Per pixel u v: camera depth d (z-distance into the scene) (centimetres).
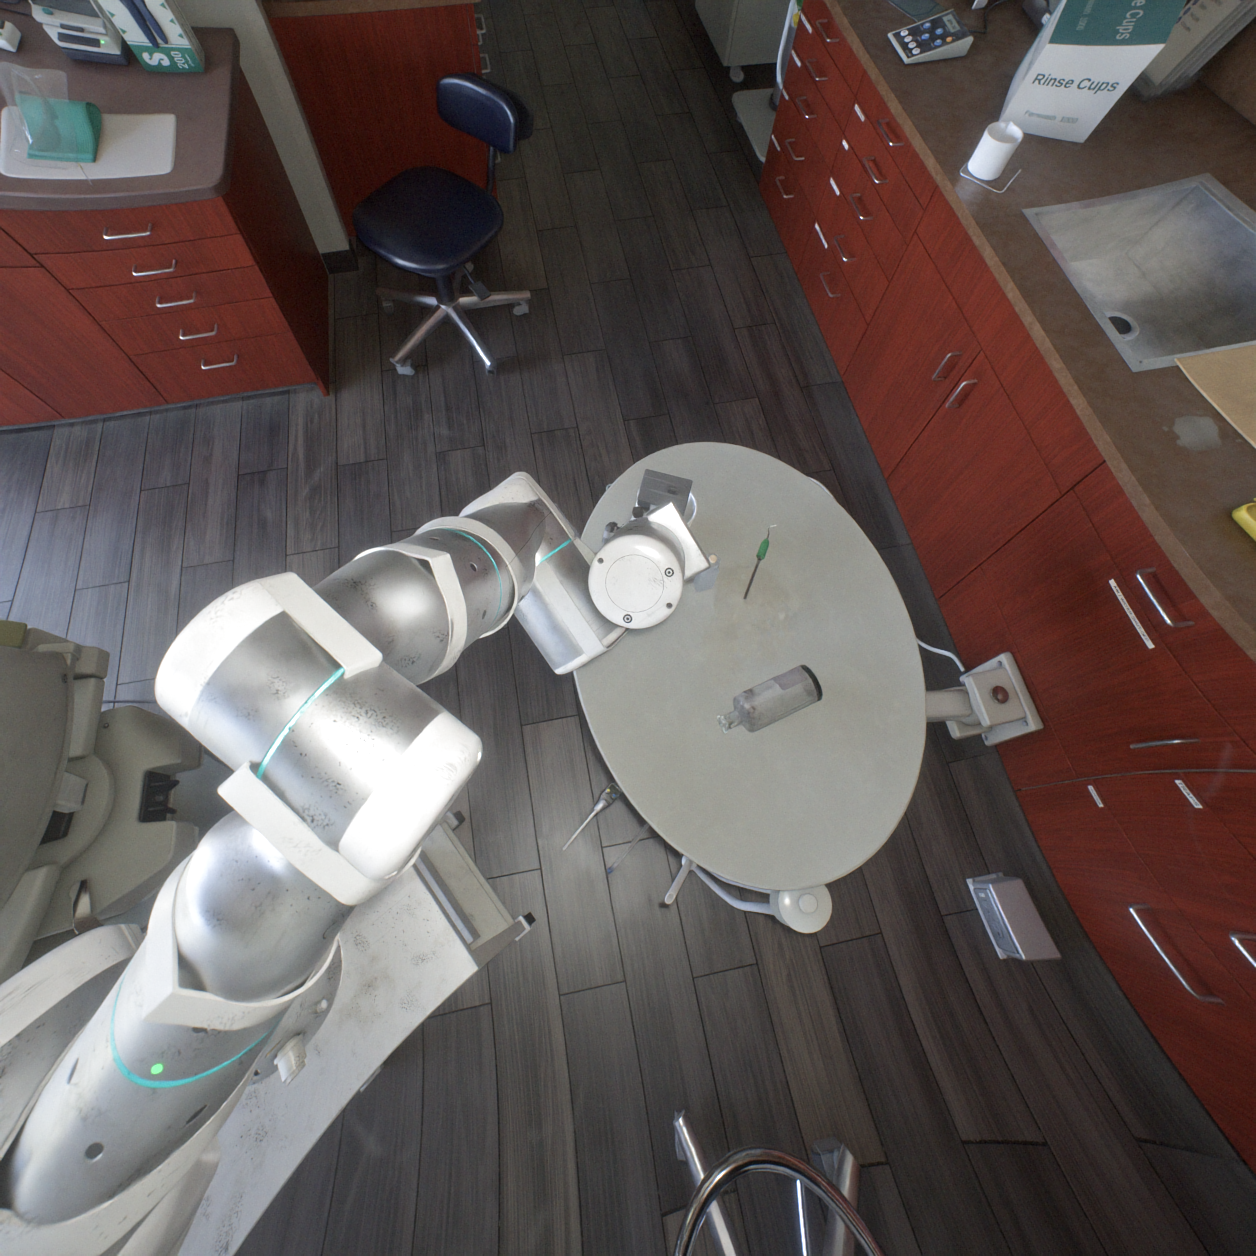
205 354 204.7
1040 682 154.7
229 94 172.2
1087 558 135.8
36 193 153.6
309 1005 83.8
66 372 200.3
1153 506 116.3
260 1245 145.1
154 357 201.6
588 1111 149.1
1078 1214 149.9
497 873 169.5
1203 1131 156.2
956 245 160.0
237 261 178.9
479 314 252.0
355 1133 148.5
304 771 38.0
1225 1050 139.9
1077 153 158.4
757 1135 148.5
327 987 86.1
